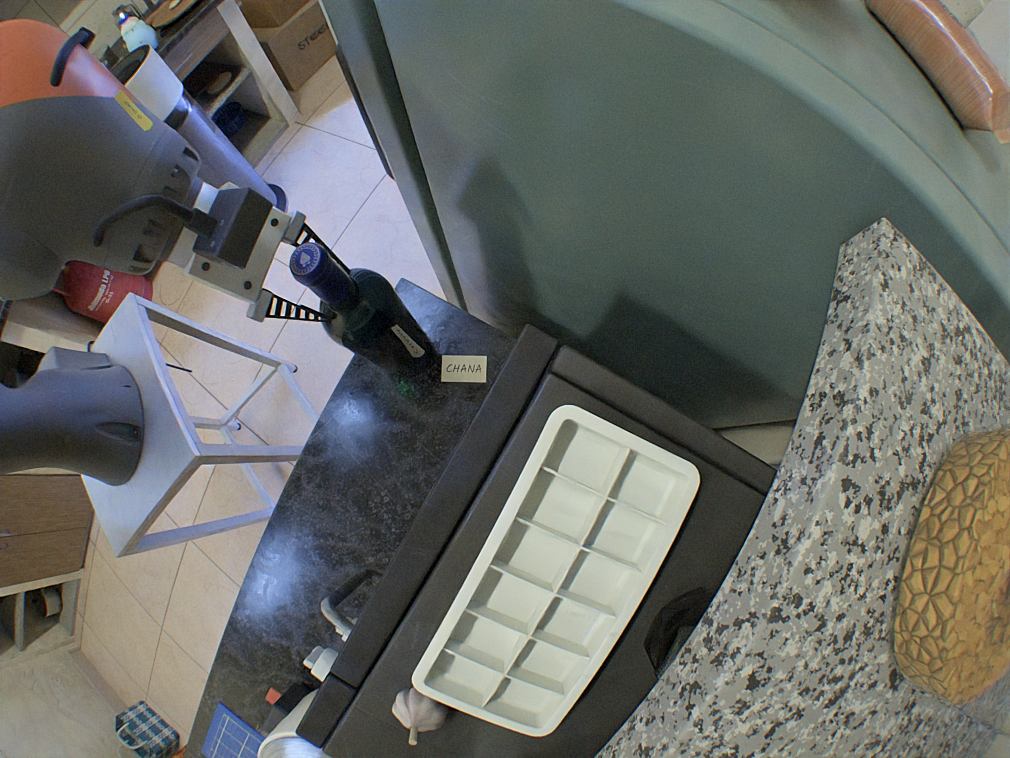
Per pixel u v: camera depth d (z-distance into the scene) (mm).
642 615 279
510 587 281
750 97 153
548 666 269
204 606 1262
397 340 413
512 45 202
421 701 244
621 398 308
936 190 123
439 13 195
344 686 269
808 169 167
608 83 198
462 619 276
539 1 162
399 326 400
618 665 271
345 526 539
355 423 564
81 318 1205
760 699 73
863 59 139
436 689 244
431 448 558
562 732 259
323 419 565
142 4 811
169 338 1461
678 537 289
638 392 308
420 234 612
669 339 483
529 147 295
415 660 273
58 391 388
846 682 72
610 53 176
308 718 260
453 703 240
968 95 113
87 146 120
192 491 1349
